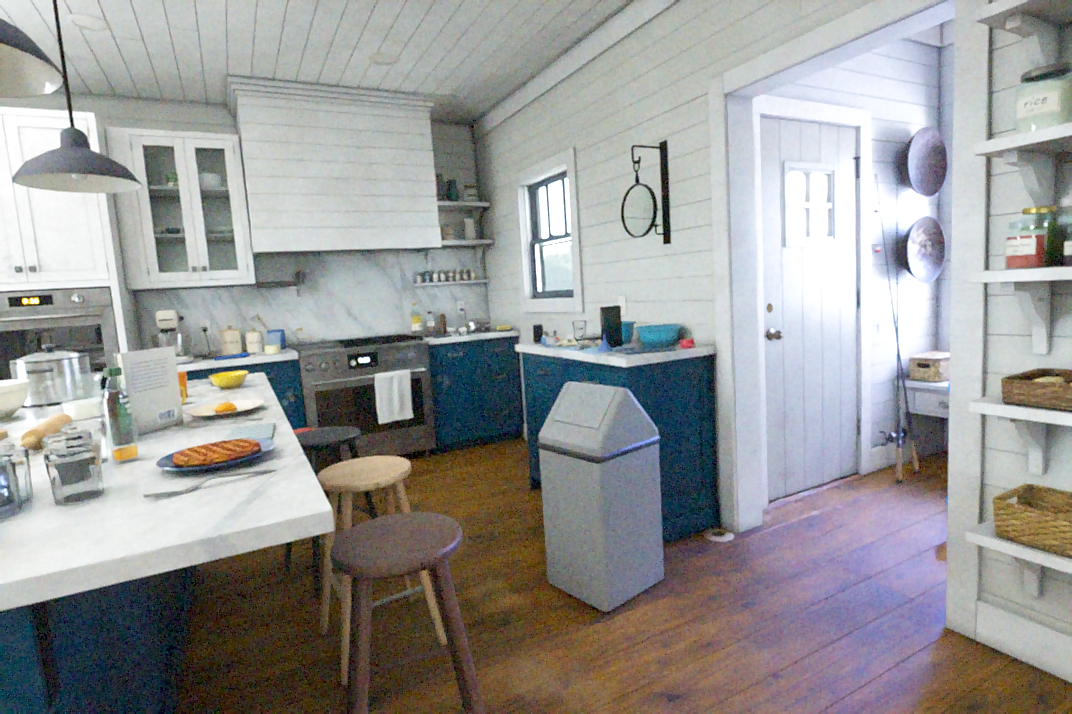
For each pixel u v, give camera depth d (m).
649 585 2.312
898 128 3.417
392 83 3.952
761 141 2.891
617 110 3.256
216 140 3.853
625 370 2.565
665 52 2.869
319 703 1.785
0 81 1.212
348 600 1.885
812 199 3.098
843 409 3.350
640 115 3.088
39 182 2.095
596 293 3.642
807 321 3.147
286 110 3.834
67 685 0.936
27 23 2.826
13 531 0.907
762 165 2.905
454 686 1.824
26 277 3.215
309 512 0.907
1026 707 1.581
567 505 2.247
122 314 3.441
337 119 3.988
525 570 2.549
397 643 2.071
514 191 4.450
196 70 3.520
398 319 4.825
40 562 0.783
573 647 1.982
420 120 4.261
